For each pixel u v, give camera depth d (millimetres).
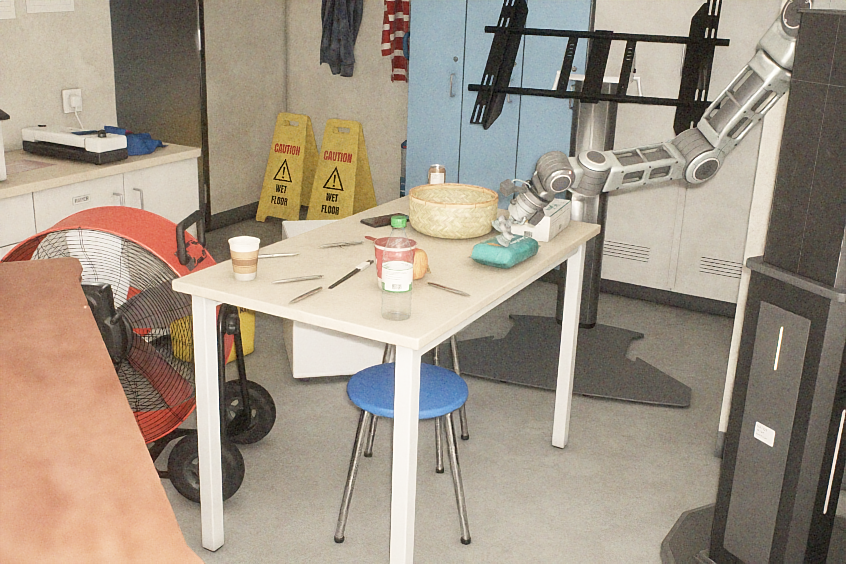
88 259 2613
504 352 3679
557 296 3977
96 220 2537
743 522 1871
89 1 3563
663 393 3369
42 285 1965
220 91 5105
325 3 5160
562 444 2974
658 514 2639
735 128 1997
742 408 1841
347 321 1960
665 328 4043
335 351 3364
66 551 1091
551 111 4311
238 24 5134
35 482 1231
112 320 2519
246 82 5279
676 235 4172
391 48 5072
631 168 1974
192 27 4836
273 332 3837
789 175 1695
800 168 1672
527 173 4447
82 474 1254
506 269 2343
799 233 1691
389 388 2301
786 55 1872
